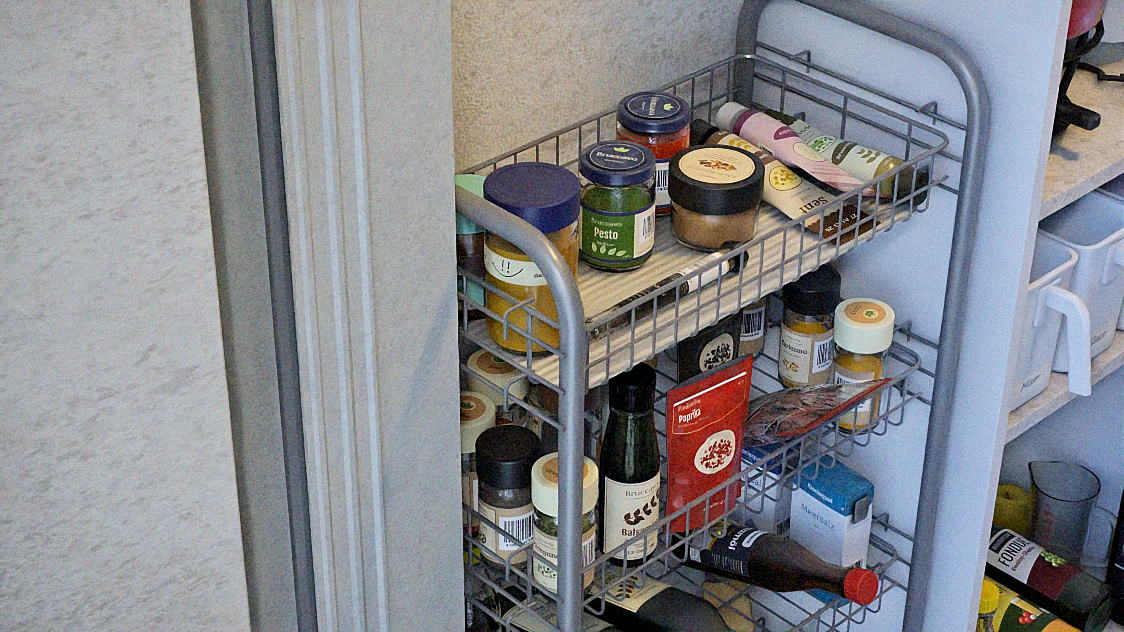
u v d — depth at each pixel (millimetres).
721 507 1744
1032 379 1916
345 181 1353
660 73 1876
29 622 1313
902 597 2048
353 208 1369
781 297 2002
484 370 1727
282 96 1284
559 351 1439
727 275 1656
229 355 1380
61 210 1187
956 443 1911
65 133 1166
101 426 1274
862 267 1917
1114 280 1954
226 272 1348
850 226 1668
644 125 1684
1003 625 2277
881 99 1821
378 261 1408
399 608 1581
